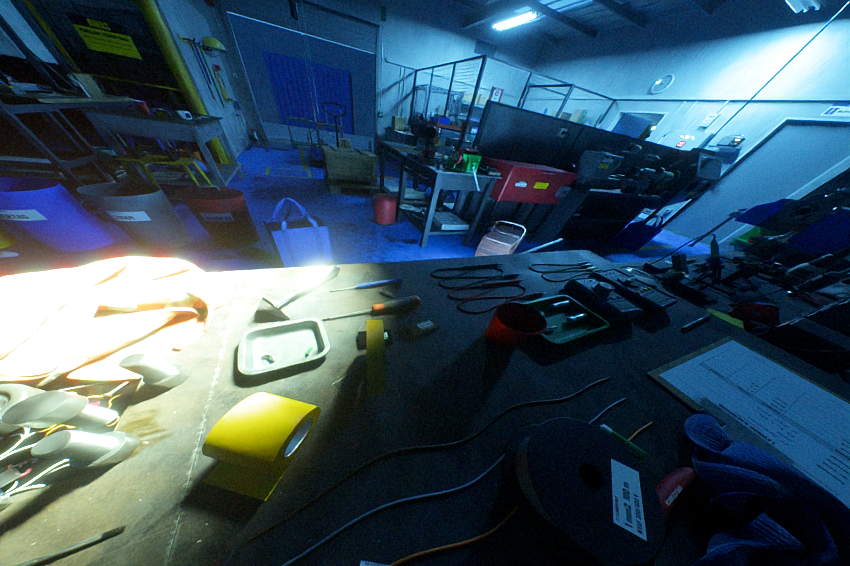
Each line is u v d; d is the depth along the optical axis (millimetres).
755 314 716
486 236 1813
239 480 203
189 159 1942
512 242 1792
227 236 1695
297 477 211
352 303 411
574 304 495
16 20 1816
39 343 246
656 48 4139
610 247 3160
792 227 1353
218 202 1496
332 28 4546
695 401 345
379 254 2031
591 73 5088
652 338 460
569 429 235
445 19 4986
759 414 343
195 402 247
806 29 2940
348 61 9264
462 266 583
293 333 337
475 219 2187
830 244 1251
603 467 211
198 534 176
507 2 4091
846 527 212
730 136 3618
